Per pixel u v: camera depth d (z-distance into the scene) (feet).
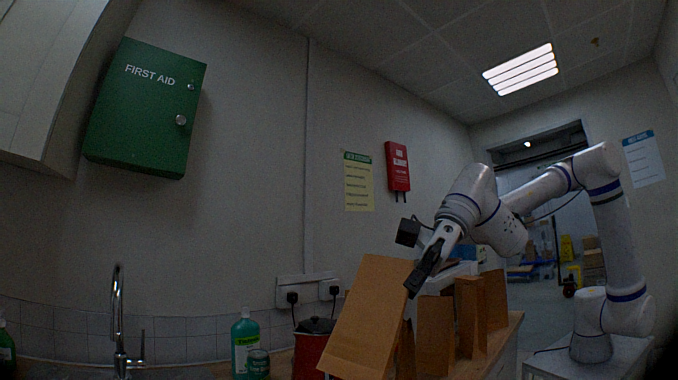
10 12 0.989
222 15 3.515
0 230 1.124
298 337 1.671
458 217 1.634
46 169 1.257
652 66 3.928
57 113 1.176
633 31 3.469
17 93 0.987
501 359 1.959
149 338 1.658
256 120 3.367
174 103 2.317
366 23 4.228
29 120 1.006
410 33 4.425
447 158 6.696
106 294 1.605
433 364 1.754
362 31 4.413
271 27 4.075
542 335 5.212
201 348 1.913
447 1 3.680
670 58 3.027
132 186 2.144
